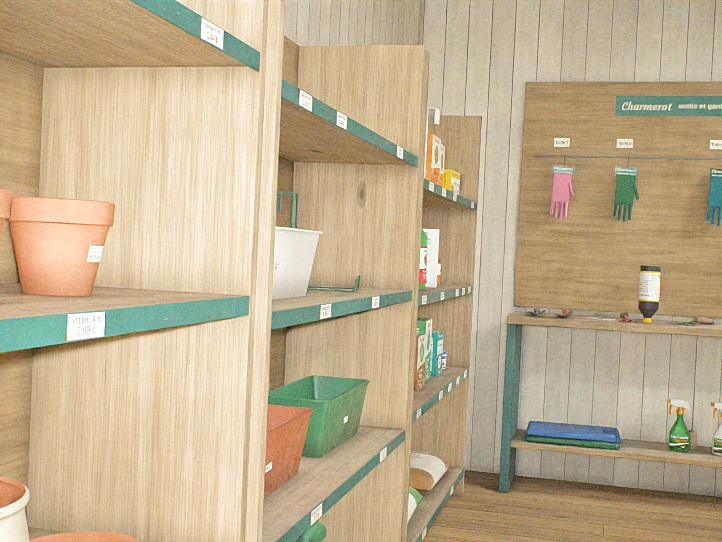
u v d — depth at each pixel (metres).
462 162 3.857
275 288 1.819
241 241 1.389
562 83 4.197
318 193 2.664
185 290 1.413
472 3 4.318
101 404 1.452
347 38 3.188
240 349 1.391
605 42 4.168
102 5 1.060
